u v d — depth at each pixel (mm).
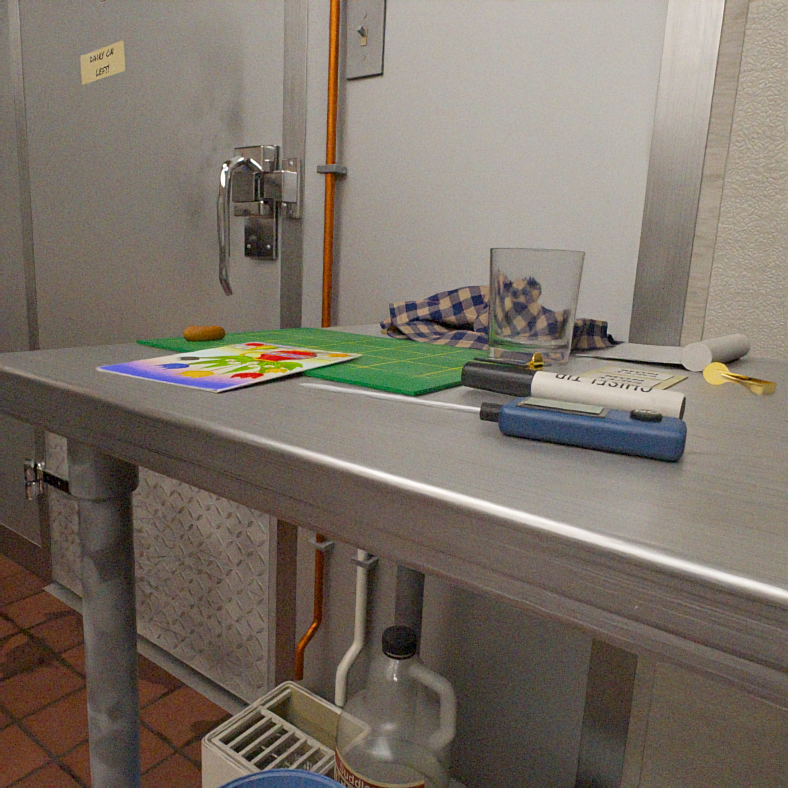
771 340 714
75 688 1417
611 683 872
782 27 672
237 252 1210
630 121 771
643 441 287
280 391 400
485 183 893
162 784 1172
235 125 1170
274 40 1089
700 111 722
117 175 1407
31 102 1582
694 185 735
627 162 779
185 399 366
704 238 738
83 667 1489
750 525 217
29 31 1545
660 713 842
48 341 1684
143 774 1193
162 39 1260
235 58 1149
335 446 287
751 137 701
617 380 484
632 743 868
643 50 753
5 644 1561
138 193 1370
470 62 883
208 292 1275
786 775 761
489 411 329
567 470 268
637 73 760
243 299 1217
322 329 734
